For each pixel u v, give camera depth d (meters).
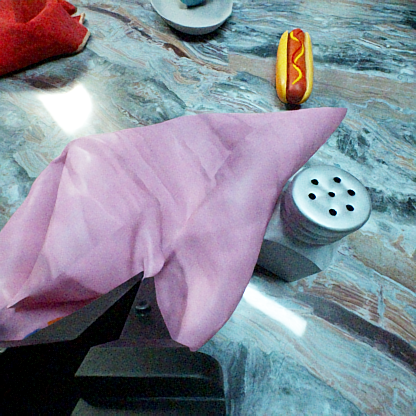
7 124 0.261
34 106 0.276
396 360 0.152
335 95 0.283
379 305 0.168
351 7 0.397
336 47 0.336
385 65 0.313
